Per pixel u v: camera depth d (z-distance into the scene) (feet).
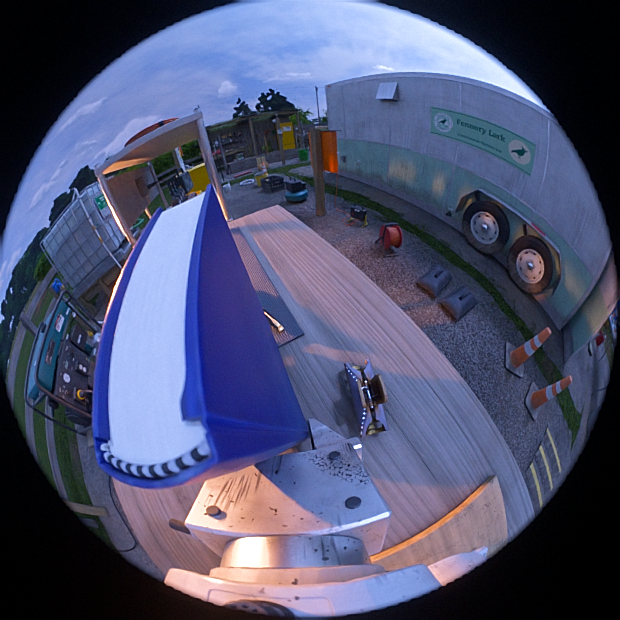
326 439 0.370
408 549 0.183
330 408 0.660
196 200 0.277
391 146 7.284
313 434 0.405
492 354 3.204
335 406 0.663
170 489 0.412
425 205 7.755
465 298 3.962
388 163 8.212
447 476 0.390
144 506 0.294
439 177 6.117
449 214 6.653
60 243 2.713
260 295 1.042
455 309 3.900
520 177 2.543
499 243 4.529
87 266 4.336
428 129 4.863
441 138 4.670
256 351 0.251
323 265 1.163
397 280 5.012
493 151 2.962
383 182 9.403
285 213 1.707
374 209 7.986
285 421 0.241
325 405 0.669
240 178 15.316
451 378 0.648
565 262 1.939
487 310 3.997
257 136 21.679
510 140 1.908
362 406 0.570
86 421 1.837
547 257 2.575
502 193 3.727
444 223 7.108
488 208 4.325
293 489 0.182
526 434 1.577
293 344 0.850
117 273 5.576
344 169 11.641
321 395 0.696
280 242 1.376
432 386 0.647
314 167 6.157
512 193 3.280
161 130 0.970
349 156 10.414
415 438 0.532
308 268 1.158
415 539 0.216
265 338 0.415
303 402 0.685
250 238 1.471
